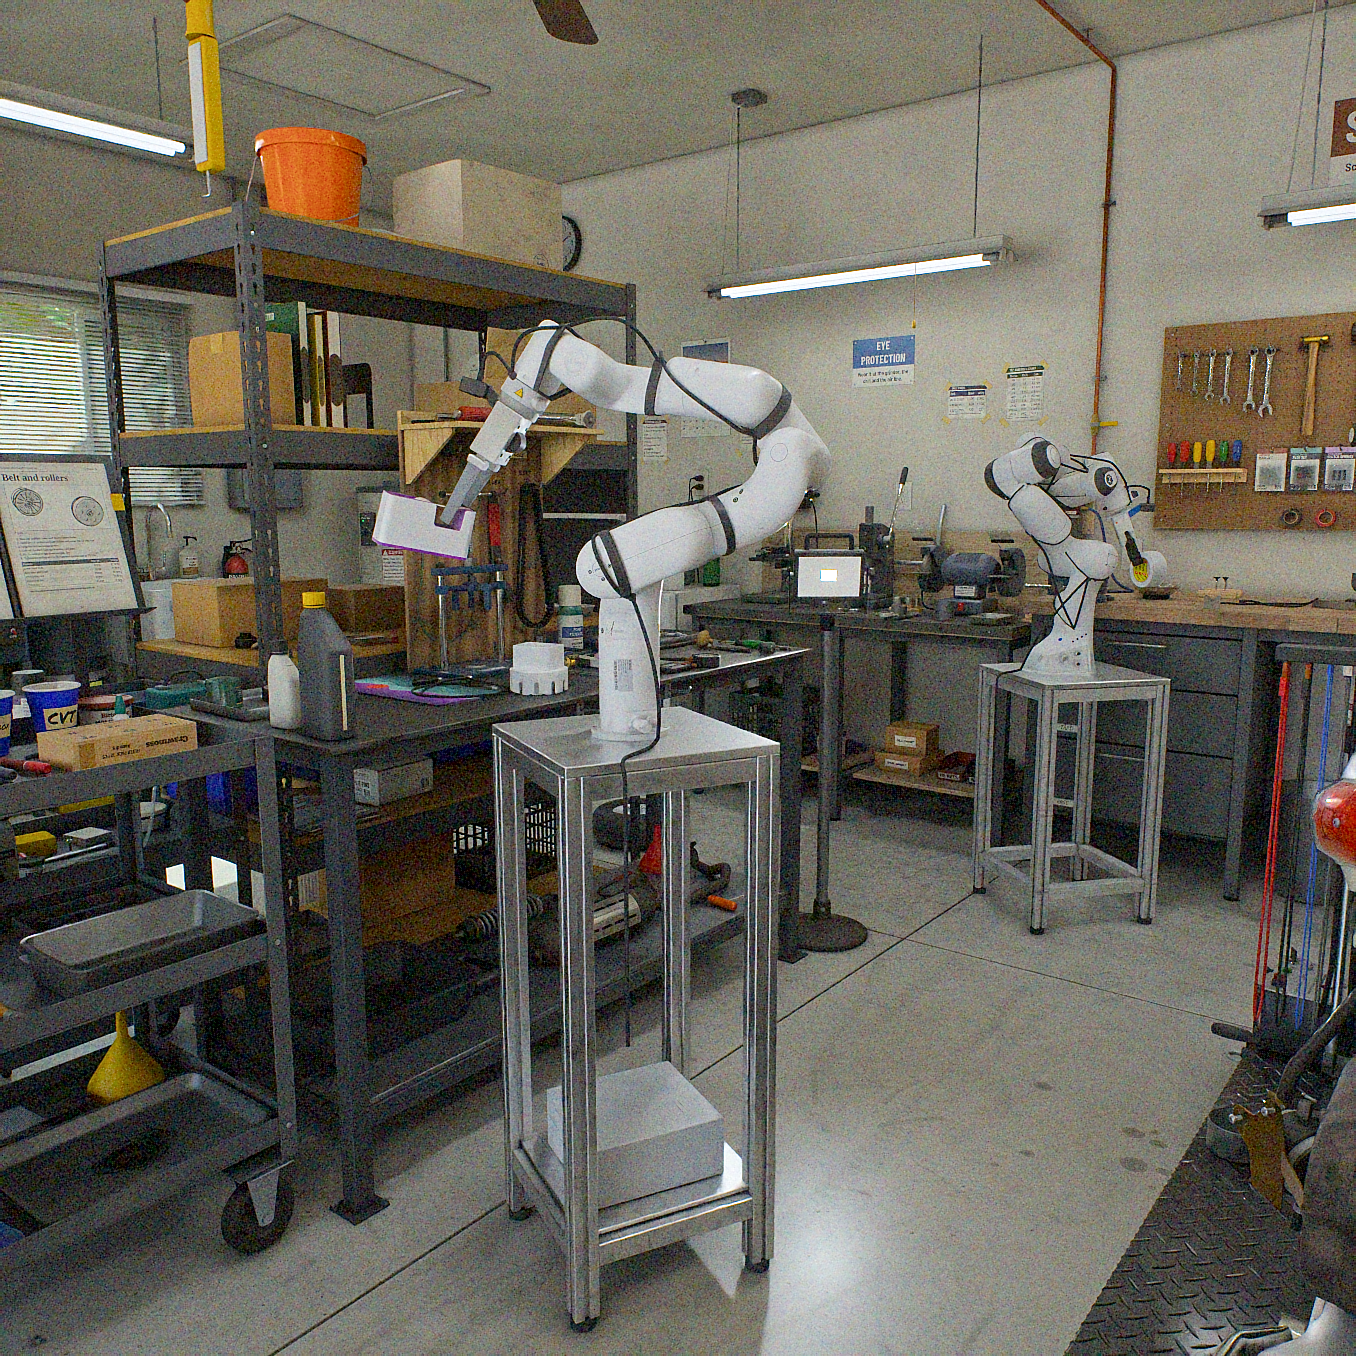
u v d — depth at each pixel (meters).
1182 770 3.620
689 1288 1.836
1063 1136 2.264
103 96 4.356
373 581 5.987
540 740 1.766
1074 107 4.103
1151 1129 2.288
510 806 1.895
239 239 2.302
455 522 1.855
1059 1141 2.247
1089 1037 2.675
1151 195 3.984
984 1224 1.993
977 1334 1.733
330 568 6.159
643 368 1.820
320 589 2.891
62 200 4.919
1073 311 4.196
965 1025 2.737
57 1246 1.625
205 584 2.734
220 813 2.750
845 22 3.696
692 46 3.892
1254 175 3.783
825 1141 2.250
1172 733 3.624
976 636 3.954
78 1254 1.921
